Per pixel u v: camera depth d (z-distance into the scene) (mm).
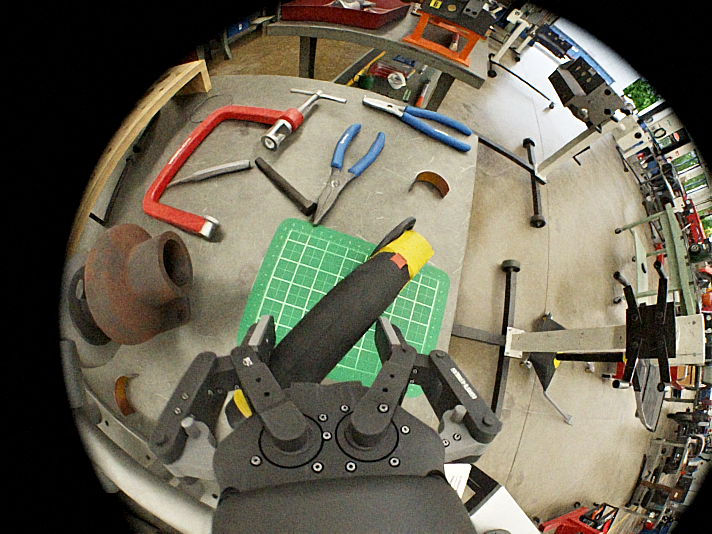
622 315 1958
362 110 302
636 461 2106
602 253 1918
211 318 218
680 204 2032
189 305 208
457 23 288
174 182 196
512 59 2298
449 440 84
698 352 354
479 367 1280
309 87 277
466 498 1183
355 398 88
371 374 266
